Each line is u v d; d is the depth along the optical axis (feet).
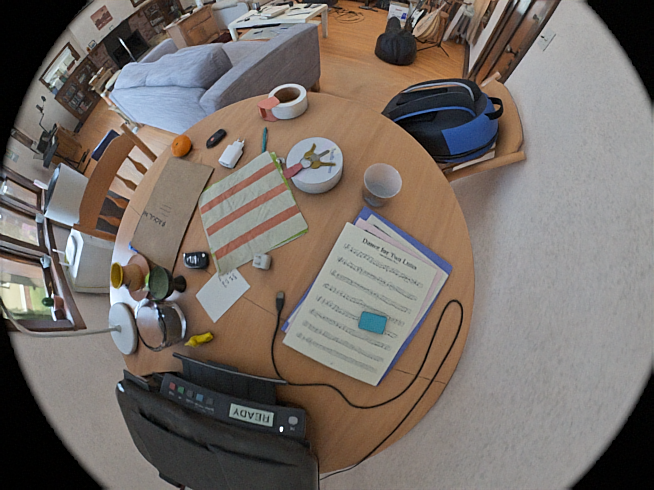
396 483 0.833
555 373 0.484
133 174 4.248
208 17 4.421
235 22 3.848
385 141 1.611
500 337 1.068
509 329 1.021
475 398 0.936
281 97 1.647
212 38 5.894
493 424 0.645
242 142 1.553
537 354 0.679
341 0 6.749
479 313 1.451
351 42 5.347
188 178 1.514
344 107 1.687
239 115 1.677
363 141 1.606
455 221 1.479
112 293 1.296
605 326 0.304
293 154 1.396
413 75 4.960
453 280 1.388
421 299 1.300
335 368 1.219
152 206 1.463
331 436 1.129
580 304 0.524
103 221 1.829
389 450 1.281
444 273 1.360
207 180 1.513
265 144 1.578
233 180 1.518
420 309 1.296
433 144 1.761
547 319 0.731
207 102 2.174
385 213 1.483
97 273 2.287
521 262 1.183
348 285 1.320
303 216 1.472
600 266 0.450
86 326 1.457
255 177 1.517
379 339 1.252
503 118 1.566
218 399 0.793
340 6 6.427
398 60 4.849
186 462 0.458
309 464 0.579
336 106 1.689
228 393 1.110
